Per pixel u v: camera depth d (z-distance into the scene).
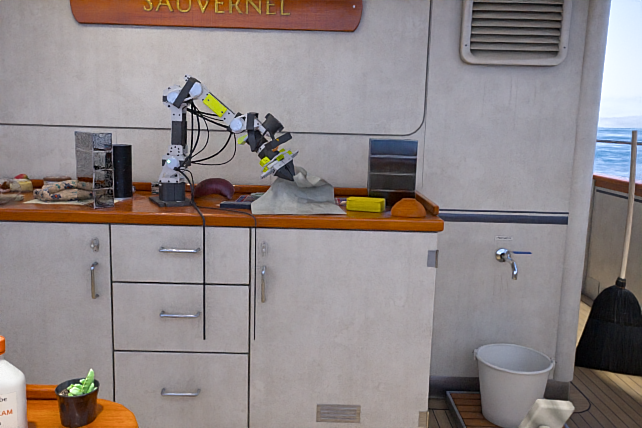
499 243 2.496
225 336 1.973
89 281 1.942
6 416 0.807
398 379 1.998
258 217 1.899
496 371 2.244
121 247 1.924
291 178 2.052
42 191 2.035
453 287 2.525
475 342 2.564
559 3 2.309
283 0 2.319
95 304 1.954
